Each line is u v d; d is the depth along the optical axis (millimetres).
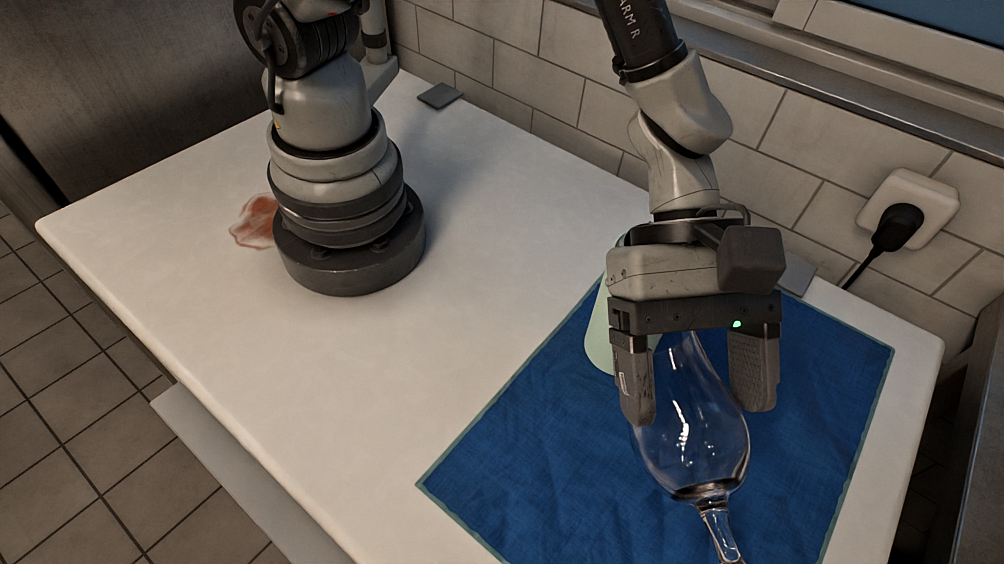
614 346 346
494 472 483
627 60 308
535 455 495
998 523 477
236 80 863
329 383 534
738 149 779
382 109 853
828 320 617
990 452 521
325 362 549
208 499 1261
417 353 561
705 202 315
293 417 508
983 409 552
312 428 502
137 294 593
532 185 749
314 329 575
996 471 509
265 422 504
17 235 1769
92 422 1368
